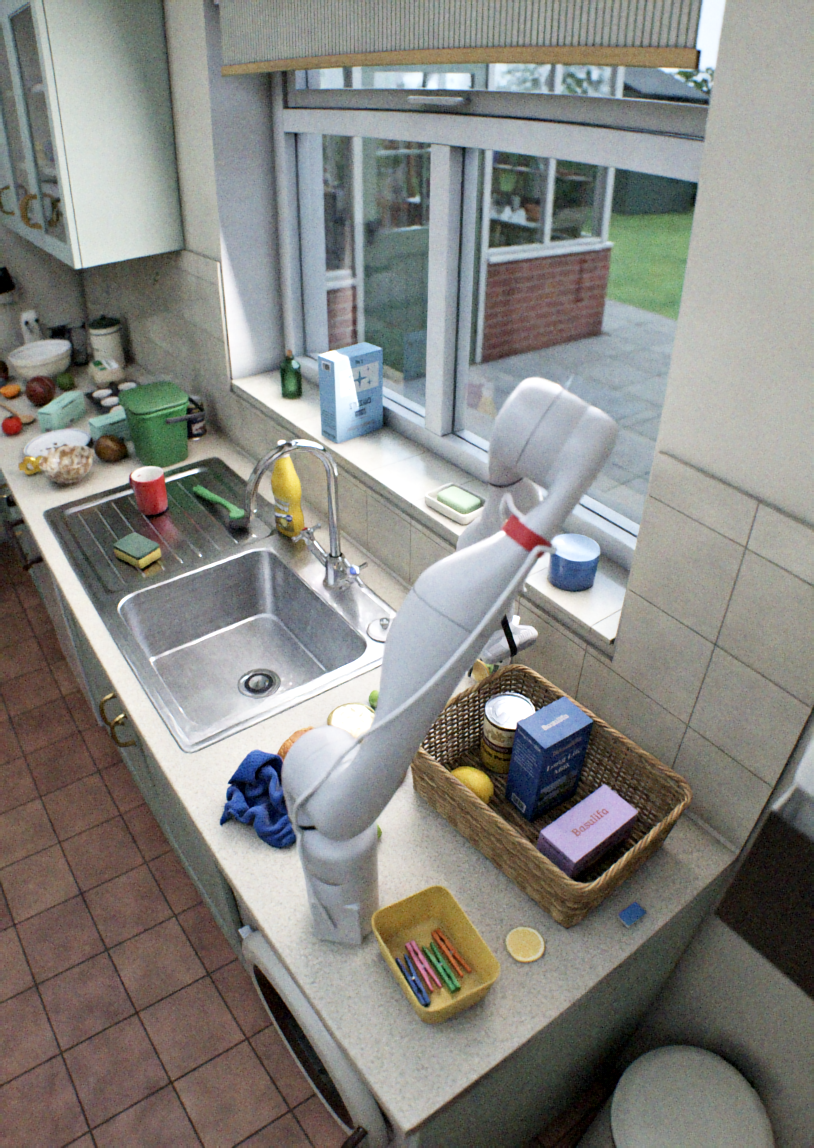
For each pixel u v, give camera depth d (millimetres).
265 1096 1488
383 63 1101
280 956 909
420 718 735
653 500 956
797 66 615
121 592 1536
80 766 2278
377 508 1557
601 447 678
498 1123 1041
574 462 676
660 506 949
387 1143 1089
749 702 925
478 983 871
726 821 1021
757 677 902
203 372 2123
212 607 1667
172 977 1719
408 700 714
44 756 2305
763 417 791
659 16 722
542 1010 841
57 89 1573
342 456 1607
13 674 2618
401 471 1547
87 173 1715
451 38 974
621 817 986
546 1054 944
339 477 1648
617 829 971
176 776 1146
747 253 734
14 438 2179
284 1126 1436
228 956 1776
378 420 1702
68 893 1900
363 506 1603
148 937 1808
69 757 2307
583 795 1110
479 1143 1046
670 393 886
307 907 964
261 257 1858
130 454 2069
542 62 865
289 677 1582
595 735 1091
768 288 730
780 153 662
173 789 1136
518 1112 1093
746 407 805
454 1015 839
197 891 1931
